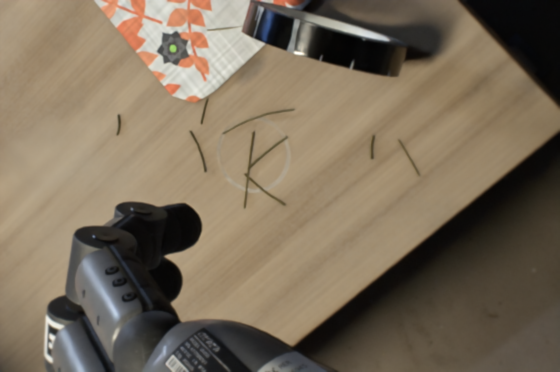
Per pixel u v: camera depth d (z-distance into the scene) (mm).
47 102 797
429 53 676
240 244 742
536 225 1482
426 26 675
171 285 300
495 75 660
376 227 701
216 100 740
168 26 748
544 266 1482
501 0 1474
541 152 1470
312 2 705
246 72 729
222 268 750
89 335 249
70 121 790
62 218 801
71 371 241
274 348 197
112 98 774
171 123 756
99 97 778
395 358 1583
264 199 732
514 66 655
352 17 695
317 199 716
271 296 736
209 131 744
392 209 695
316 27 595
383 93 691
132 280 230
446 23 670
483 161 668
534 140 654
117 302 223
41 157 804
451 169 677
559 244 1471
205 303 758
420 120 682
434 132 679
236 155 737
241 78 731
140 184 771
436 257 1544
